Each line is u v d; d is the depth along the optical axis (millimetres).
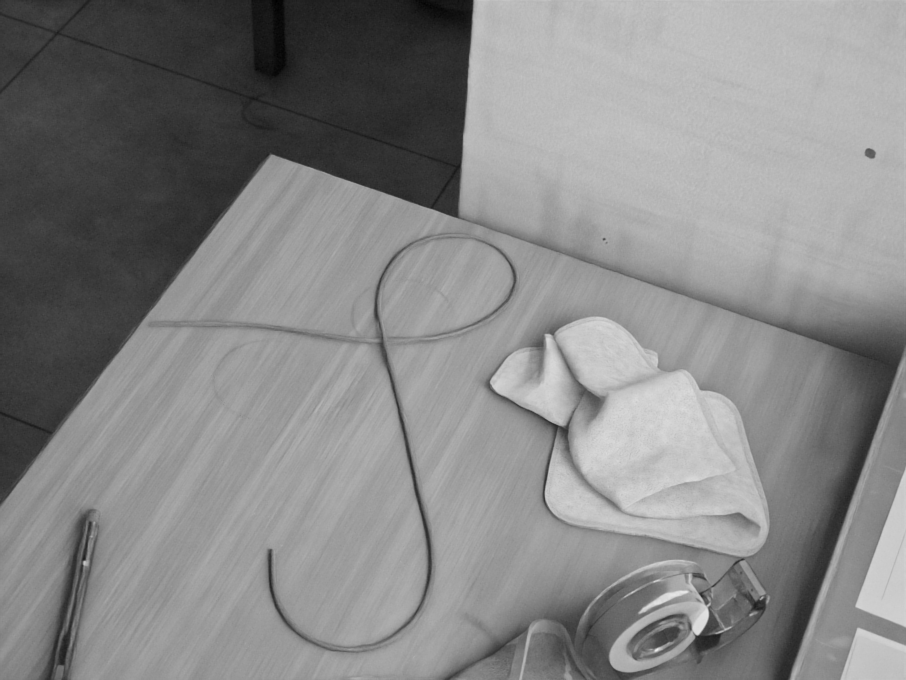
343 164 2232
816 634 905
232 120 2278
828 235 1012
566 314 1055
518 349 1034
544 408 990
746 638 908
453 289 1064
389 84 2342
